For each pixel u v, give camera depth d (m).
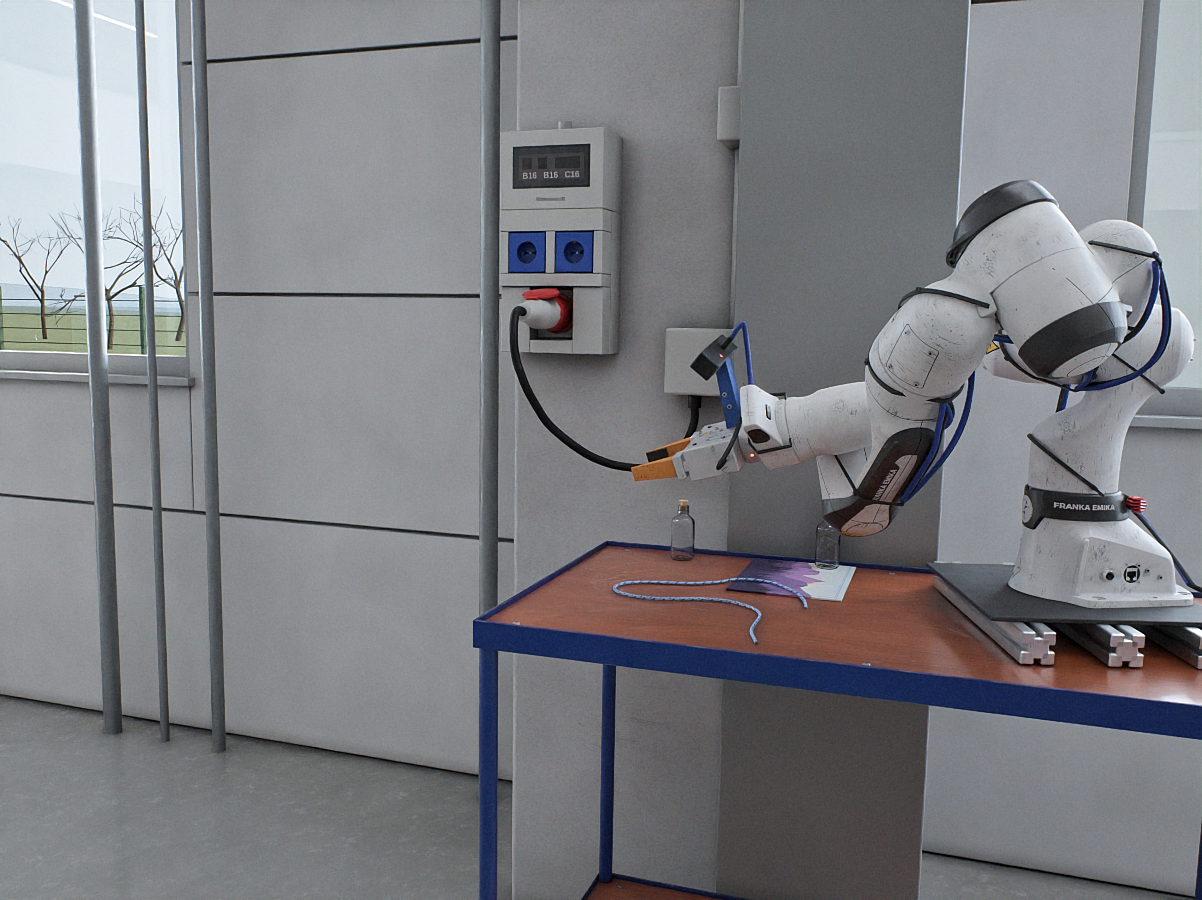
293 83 2.783
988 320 1.104
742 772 1.849
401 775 2.836
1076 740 2.324
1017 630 1.255
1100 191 2.189
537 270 1.914
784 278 1.731
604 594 1.539
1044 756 2.350
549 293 1.851
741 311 1.760
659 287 1.956
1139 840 2.304
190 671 3.113
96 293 2.930
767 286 1.742
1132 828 2.306
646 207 1.947
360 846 2.450
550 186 1.888
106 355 2.975
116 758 2.914
